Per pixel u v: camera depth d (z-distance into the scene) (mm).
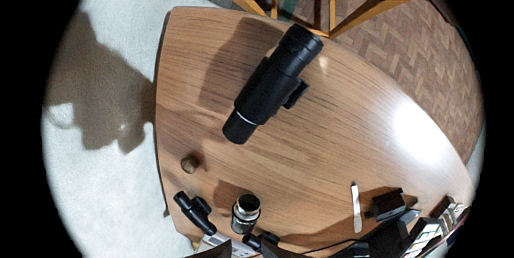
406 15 560
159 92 179
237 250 293
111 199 172
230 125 122
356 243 225
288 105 132
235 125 120
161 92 178
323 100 141
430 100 750
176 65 158
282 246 273
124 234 202
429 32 517
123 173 209
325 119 148
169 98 178
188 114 181
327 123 149
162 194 391
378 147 144
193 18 131
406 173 146
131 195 240
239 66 145
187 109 178
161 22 177
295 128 158
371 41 768
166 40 147
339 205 190
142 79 202
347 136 149
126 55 145
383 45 750
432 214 156
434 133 114
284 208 212
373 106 130
